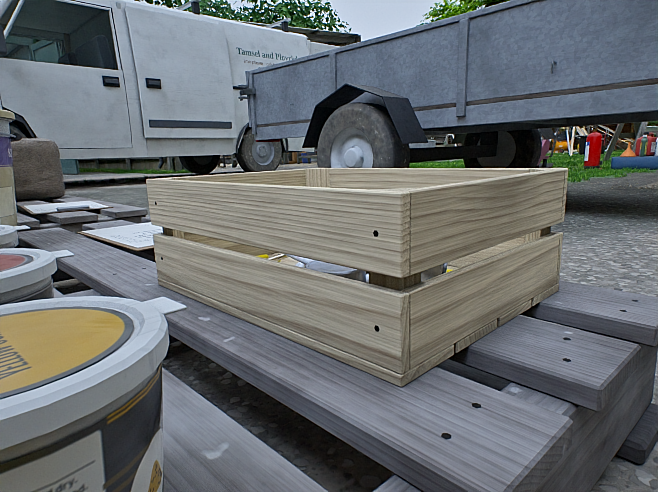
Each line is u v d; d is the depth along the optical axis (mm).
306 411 324
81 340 167
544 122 2615
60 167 1946
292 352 390
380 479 443
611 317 447
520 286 451
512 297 441
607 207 2181
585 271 1127
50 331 177
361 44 2360
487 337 408
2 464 124
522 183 424
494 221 395
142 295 564
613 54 1589
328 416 306
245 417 552
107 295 621
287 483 238
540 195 457
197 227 504
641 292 962
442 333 357
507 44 1836
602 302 488
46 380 138
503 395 314
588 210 2109
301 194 369
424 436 272
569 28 1672
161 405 183
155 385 170
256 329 443
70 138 4588
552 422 283
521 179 421
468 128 3307
